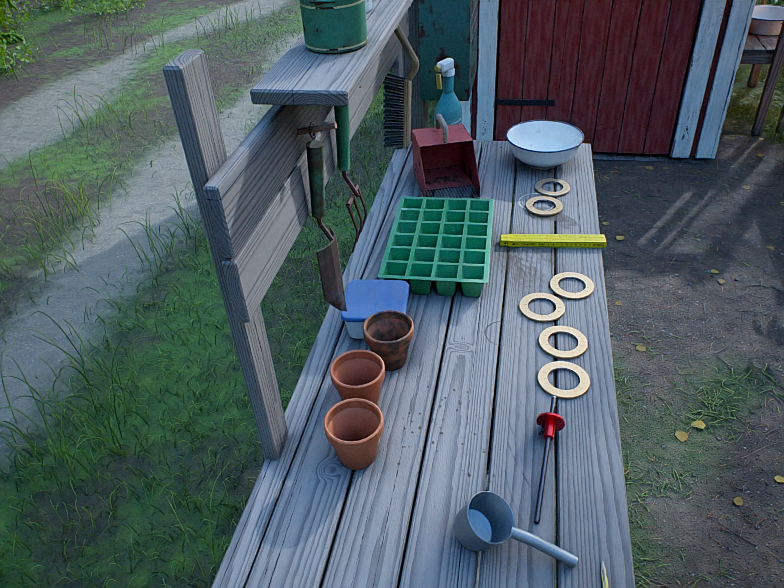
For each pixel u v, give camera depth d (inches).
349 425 41.96
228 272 31.99
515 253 58.76
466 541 35.35
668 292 104.26
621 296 104.16
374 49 37.74
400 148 77.00
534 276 55.91
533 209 64.03
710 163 137.33
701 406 85.31
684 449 80.23
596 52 128.83
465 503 38.73
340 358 44.53
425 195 66.47
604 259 112.51
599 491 38.88
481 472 40.40
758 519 72.34
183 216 127.15
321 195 40.88
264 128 34.09
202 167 29.58
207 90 29.27
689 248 113.58
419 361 48.45
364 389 42.32
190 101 27.87
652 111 133.57
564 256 57.99
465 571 35.40
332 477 40.71
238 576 35.90
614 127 137.06
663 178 133.63
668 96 131.21
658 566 68.63
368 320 47.45
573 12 125.27
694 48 124.57
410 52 60.34
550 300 52.96
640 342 95.61
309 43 37.44
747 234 115.81
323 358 49.30
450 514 38.20
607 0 122.94
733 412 84.22
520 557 35.86
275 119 35.25
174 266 117.45
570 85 133.58
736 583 66.68
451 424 43.54
